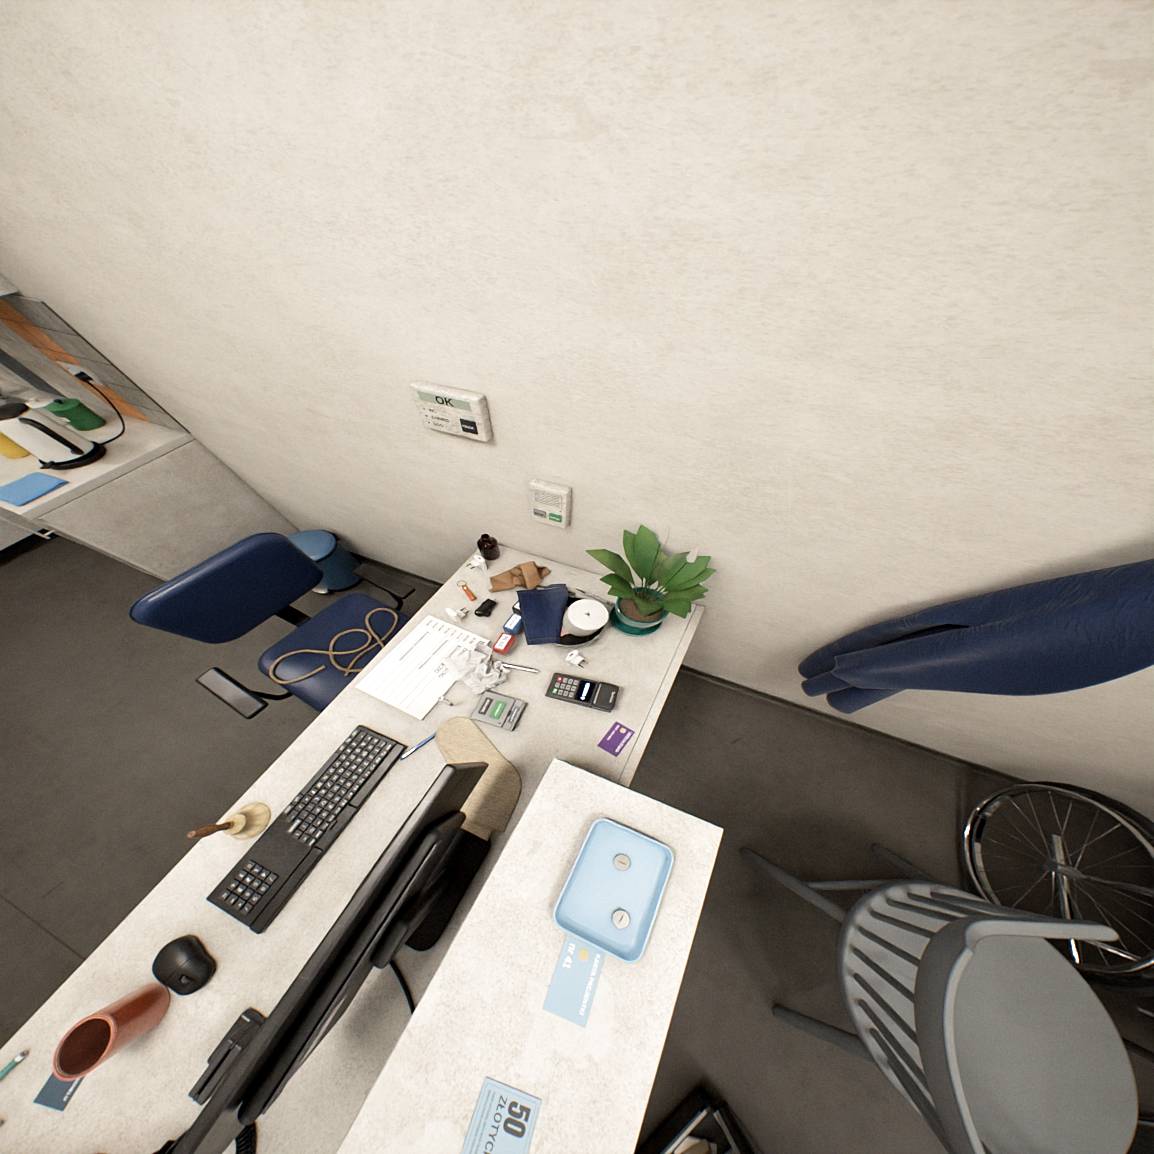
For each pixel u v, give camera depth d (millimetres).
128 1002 641
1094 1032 810
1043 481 529
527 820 604
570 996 489
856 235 393
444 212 511
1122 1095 761
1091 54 274
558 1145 422
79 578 2104
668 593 963
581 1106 438
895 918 857
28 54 529
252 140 520
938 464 561
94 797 1472
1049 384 438
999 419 485
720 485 746
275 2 400
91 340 1150
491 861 804
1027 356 425
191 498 1607
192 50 460
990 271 381
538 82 381
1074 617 590
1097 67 277
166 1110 611
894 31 293
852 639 997
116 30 470
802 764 1546
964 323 420
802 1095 1047
